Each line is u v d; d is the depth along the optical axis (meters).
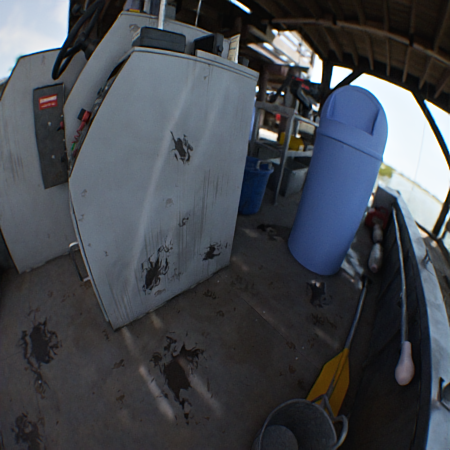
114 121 0.398
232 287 0.991
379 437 0.244
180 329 0.765
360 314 0.900
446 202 1.965
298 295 0.993
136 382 0.557
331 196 0.936
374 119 0.697
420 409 0.162
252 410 0.539
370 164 0.768
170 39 0.385
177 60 0.424
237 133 0.718
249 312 0.880
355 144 0.752
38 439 0.254
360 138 0.730
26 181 0.631
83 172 0.395
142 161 0.507
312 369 0.664
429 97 1.636
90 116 0.372
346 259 1.319
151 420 0.468
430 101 1.738
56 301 0.707
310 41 2.665
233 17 2.086
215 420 0.504
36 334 0.544
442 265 1.531
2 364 0.359
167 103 0.475
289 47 3.011
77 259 0.950
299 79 1.617
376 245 1.340
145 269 0.689
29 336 0.521
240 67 0.567
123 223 0.547
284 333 0.803
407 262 0.734
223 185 0.798
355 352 0.713
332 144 0.853
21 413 0.281
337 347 0.742
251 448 0.427
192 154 0.620
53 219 0.828
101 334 0.663
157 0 0.871
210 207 0.801
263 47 3.465
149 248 0.663
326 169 0.922
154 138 0.500
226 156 0.735
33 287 0.712
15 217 0.635
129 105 0.405
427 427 0.111
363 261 1.330
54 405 0.379
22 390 0.346
